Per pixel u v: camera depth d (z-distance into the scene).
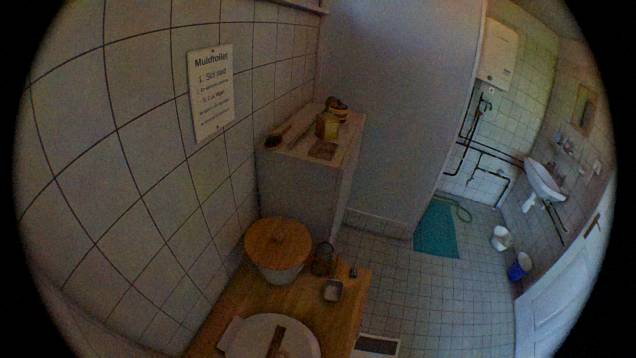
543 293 0.677
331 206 0.809
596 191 0.439
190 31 0.339
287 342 0.589
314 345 0.588
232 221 0.742
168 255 0.442
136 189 0.329
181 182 0.461
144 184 0.348
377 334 0.999
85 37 0.127
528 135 1.427
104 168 0.245
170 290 0.449
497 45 0.969
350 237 1.621
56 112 0.124
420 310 1.111
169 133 0.389
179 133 0.419
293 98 0.987
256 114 0.723
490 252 1.455
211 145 0.542
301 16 0.782
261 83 0.690
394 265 1.420
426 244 1.569
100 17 0.135
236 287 0.780
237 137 0.653
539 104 1.213
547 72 0.996
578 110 0.661
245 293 0.765
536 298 0.729
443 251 1.503
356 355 0.867
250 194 0.833
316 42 1.041
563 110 0.896
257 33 0.563
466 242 1.574
